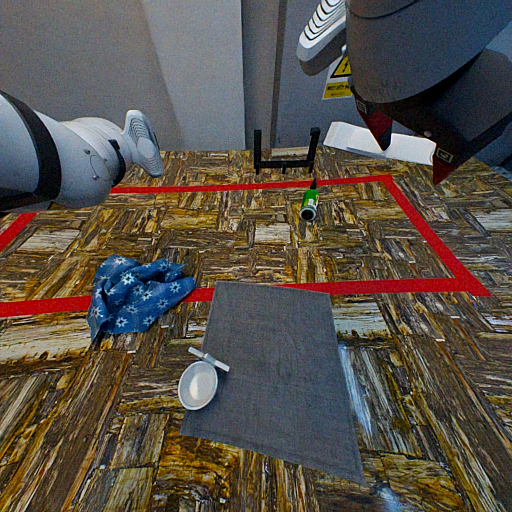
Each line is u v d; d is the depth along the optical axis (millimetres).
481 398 429
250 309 524
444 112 165
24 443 403
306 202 693
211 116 1207
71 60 1261
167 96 1354
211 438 388
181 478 366
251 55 1223
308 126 1241
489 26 126
